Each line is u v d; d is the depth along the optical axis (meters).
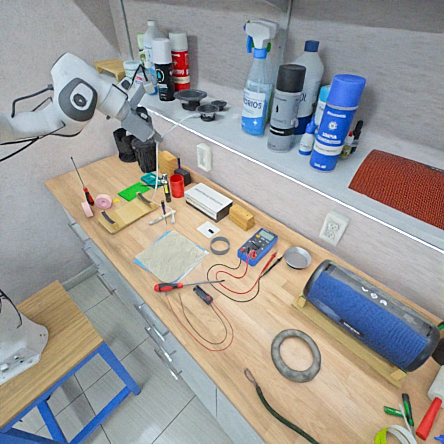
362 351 0.747
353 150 0.680
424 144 0.611
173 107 0.929
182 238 1.073
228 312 0.842
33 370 0.851
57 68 0.647
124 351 1.560
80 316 0.989
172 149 1.439
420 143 0.615
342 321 0.707
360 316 0.670
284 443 0.606
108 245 1.044
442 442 0.607
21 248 1.475
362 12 0.574
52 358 0.879
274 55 0.764
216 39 0.881
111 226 1.103
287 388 0.688
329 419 0.640
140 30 1.140
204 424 1.309
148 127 0.798
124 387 1.302
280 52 0.735
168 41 0.859
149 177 1.397
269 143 0.695
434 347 0.599
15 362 0.839
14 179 1.281
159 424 1.307
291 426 0.620
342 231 0.853
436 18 0.500
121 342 1.598
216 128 0.804
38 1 1.035
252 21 0.674
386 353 0.649
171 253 1.014
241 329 0.802
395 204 0.526
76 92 0.650
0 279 1.477
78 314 0.994
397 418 0.644
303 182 0.625
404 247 0.767
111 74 1.232
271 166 0.673
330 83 0.692
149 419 1.321
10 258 1.459
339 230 0.859
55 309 1.008
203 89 1.041
